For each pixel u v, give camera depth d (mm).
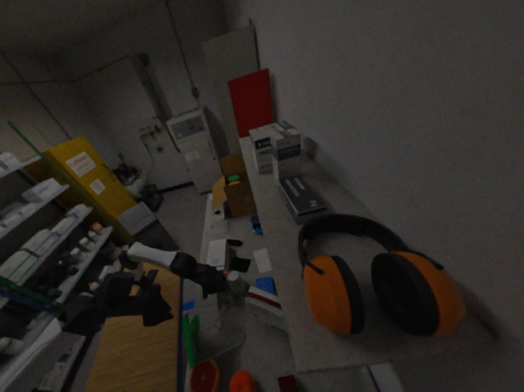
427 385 247
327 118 395
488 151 137
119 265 2222
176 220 2930
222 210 1238
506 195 131
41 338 315
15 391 271
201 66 2412
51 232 1512
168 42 2210
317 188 410
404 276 157
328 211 345
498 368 152
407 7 170
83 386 1372
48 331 322
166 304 543
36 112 1906
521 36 103
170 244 2154
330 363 178
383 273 199
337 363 176
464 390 189
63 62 2264
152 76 2461
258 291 486
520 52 105
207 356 592
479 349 169
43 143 1935
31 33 1550
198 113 2369
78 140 1922
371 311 202
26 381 284
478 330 159
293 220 353
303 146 585
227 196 989
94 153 2118
